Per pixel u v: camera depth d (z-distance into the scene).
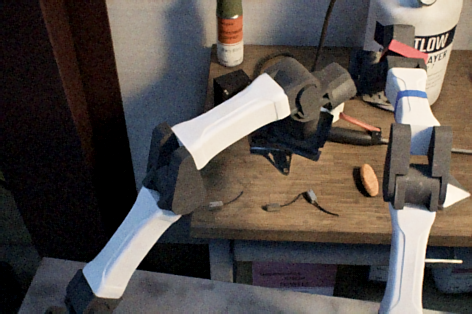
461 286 2.126
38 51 1.272
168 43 1.899
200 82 1.991
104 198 2.132
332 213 1.430
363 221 1.420
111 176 2.087
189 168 1.059
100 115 1.913
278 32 1.858
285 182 1.496
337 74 1.170
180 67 1.955
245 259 1.550
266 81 1.115
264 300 1.332
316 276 2.038
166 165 1.118
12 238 2.491
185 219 2.431
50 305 1.325
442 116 1.644
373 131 1.546
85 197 1.626
